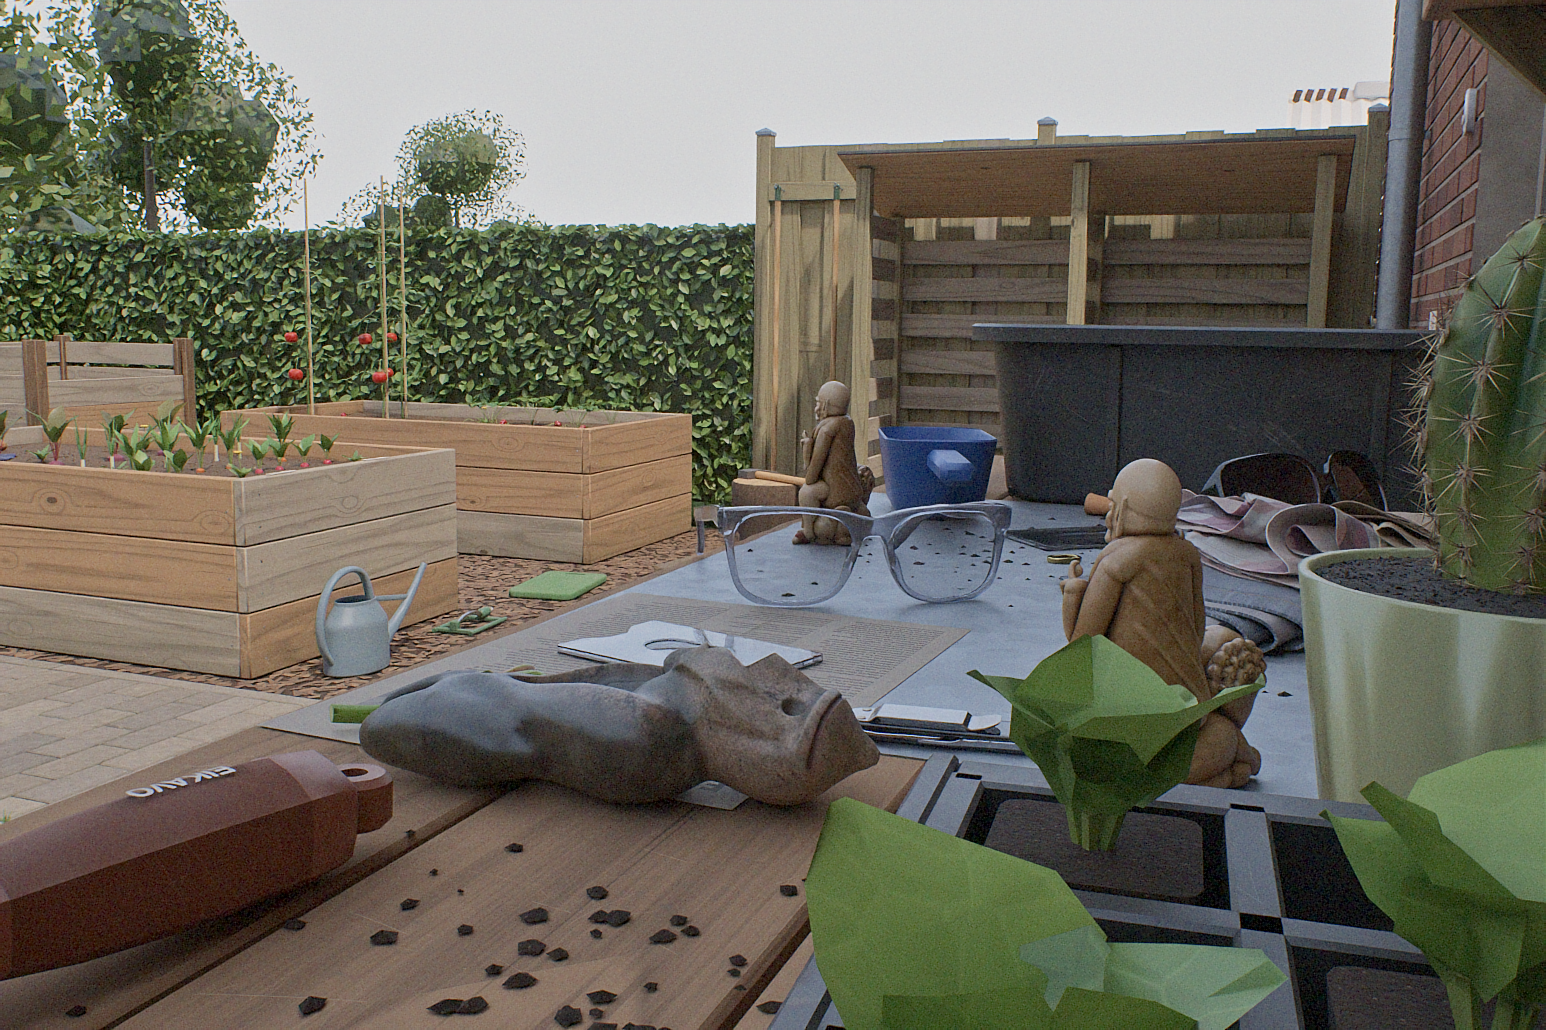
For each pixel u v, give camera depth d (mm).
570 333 6667
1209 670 378
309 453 4740
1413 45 3387
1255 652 382
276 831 288
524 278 6729
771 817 358
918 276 6020
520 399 6227
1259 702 471
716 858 330
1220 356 910
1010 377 973
